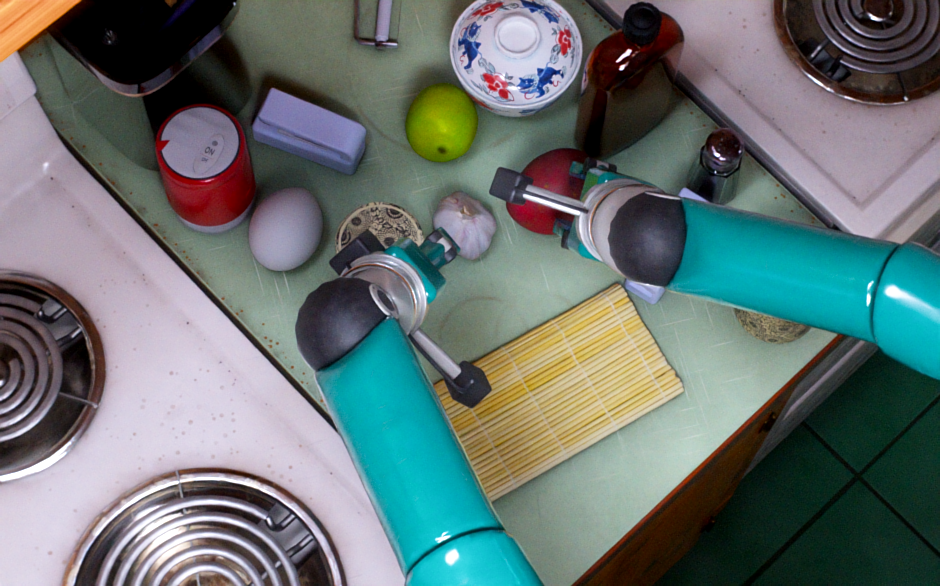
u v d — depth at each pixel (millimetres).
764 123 1845
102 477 1723
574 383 1761
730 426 1759
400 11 1879
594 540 1722
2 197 1800
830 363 2307
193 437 1737
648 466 1745
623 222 1477
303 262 1772
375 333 1347
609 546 1720
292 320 1783
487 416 1749
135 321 1772
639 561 2085
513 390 1757
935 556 2649
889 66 1859
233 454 1733
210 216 1763
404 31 1883
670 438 1754
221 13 1793
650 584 2427
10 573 1693
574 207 1571
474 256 1782
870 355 2695
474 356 1776
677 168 1842
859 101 1860
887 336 1363
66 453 1727
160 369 1757
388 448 1297
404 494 1281
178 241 1806
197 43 1668
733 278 1424
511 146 1846
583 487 1737
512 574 1255
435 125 1780
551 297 1796
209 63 1718
